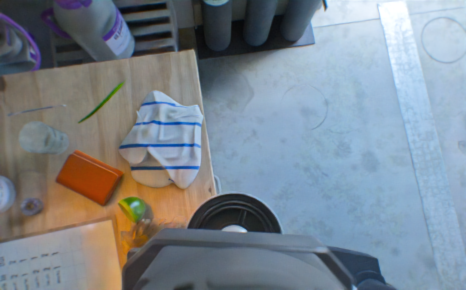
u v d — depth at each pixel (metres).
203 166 0.586
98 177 0.556
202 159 0.587
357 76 1.545
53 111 0.588
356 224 1.458
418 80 1.549
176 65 0.607
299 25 1.383
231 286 0.058
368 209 1.469
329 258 0.140
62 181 0.553
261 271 0.063
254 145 1.487
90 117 0.589
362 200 1.473
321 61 1.548
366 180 1.485
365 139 1.509
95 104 0.593
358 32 1.573
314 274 0.076
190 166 0.561
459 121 1.536
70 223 0.565
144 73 0.603
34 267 0.549
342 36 1.568
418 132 1.517
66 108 0.590
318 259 0.132
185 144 0.554
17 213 0.564
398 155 1.505
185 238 0.145
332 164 1.488
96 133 0.586
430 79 1.557
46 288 0.546
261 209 0.217
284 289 0.058
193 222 0.215
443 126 1.530
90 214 0.568
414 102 1.535
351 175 1.485
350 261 1.269
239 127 1.495
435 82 1.556
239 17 1.529
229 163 1.472
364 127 1.516
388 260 1.444
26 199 0.550
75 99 0.592
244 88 1.518
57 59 1.031
